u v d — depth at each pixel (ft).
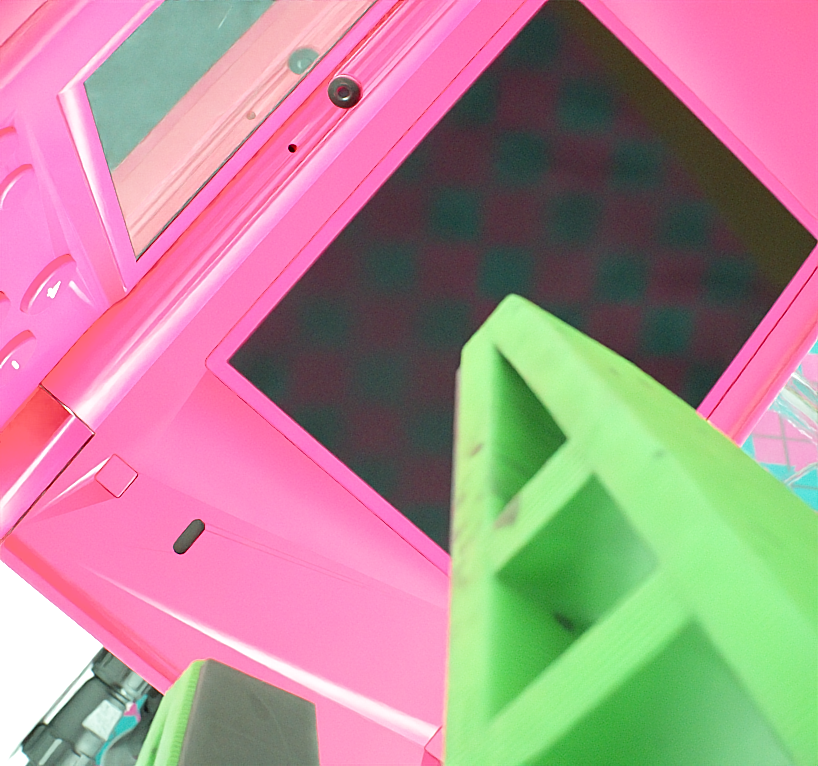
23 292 0.411
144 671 0.507
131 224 0.452
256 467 0.526
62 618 1.259
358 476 0.538
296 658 0.526
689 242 0.585
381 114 0.548
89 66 0.325
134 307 0.504
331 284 0.539
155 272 0.508
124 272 0.481
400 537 0.541
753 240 0.594
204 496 0.520
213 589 0.519
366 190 0.545
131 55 0.347
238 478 0.524
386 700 0.535
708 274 0.587
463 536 0.185
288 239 0.534
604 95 0.578
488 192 0.560
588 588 0.173
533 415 0.211
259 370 0.529
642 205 0.580
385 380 0.543
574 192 0.571
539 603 0.172
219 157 0.487
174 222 0.492
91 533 0.507
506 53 0.566
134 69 0.356
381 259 0.545
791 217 0.601
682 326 0.582
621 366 0.210
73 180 0.374
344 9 0.489
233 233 0.517
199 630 0.516
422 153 0.553
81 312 0.480
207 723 0.258
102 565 0.507
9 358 0.432
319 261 0.538
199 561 0.518
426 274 0.550
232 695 0.268
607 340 0.571
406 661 0.538
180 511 0.517
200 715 0.259
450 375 0.551
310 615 0.529
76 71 0.321
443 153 0.555
